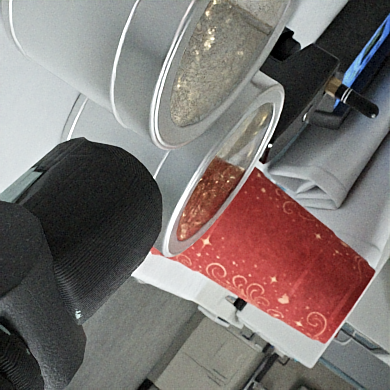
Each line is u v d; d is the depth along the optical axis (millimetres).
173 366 7374
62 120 228
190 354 7373
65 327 108
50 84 208
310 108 347
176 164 215
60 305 106
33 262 99
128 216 114
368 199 485
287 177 576
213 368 7289
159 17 142
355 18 462
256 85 225
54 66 172
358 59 462
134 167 119
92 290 110
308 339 1606
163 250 235
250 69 197
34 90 202
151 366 7291
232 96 197
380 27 467
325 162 497
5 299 96
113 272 113
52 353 106
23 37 170
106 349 5106
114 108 164
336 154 496
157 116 157
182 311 6824
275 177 576
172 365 7379
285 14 194
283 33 360
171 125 169
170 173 216
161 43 143
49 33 161
